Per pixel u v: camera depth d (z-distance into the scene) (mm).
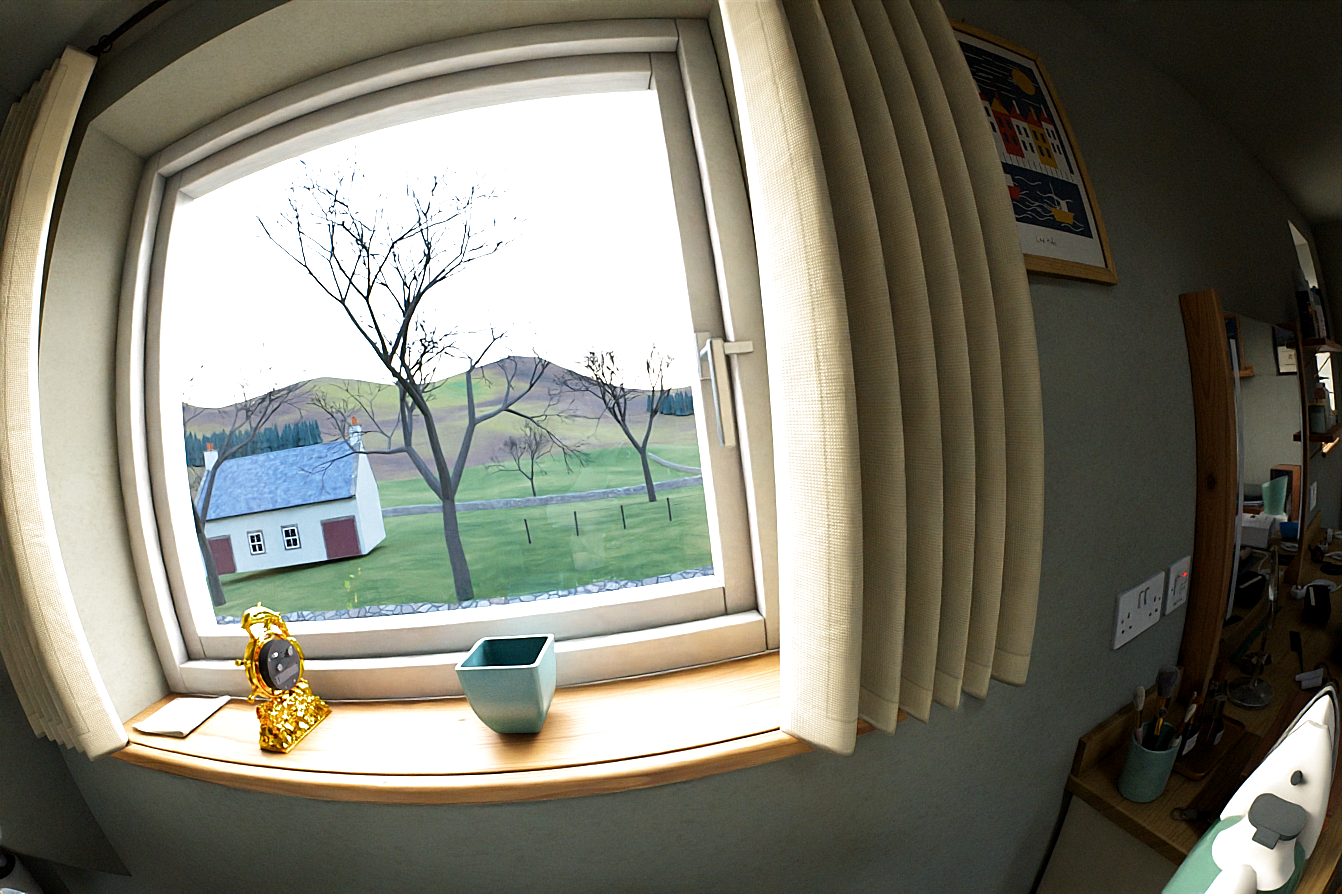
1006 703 484
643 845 429
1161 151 512
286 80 453
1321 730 68
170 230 484
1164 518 522
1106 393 485
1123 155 489
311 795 353
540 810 412
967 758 481
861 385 366
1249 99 416
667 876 435
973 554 365
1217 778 332
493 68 552
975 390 373
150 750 328
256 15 303
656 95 592
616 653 586
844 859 466
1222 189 564
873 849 472
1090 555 493
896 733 461
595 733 467
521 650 529
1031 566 377
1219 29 278
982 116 315
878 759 460
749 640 609
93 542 392
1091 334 477
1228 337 462
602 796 419
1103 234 457
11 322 200
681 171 601
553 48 539
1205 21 287
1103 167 479
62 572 283
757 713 471
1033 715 495
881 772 462
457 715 513
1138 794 395
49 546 268
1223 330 445
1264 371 500
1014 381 368
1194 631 529
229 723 438
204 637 533
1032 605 381
